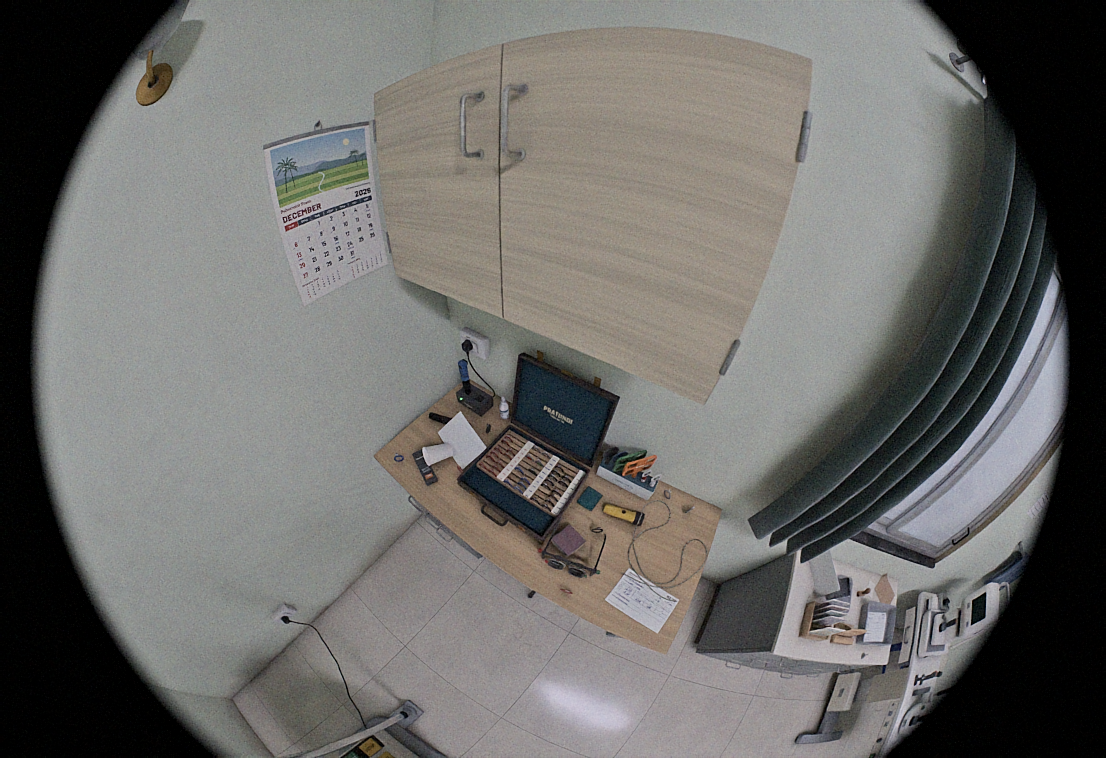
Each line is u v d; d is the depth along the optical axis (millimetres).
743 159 225
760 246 266
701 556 760
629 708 714
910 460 281
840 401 483
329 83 377
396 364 1023
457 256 554
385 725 397
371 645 861
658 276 362
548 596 683
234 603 432
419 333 1070
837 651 346
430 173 469
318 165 490
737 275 301
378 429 1044
